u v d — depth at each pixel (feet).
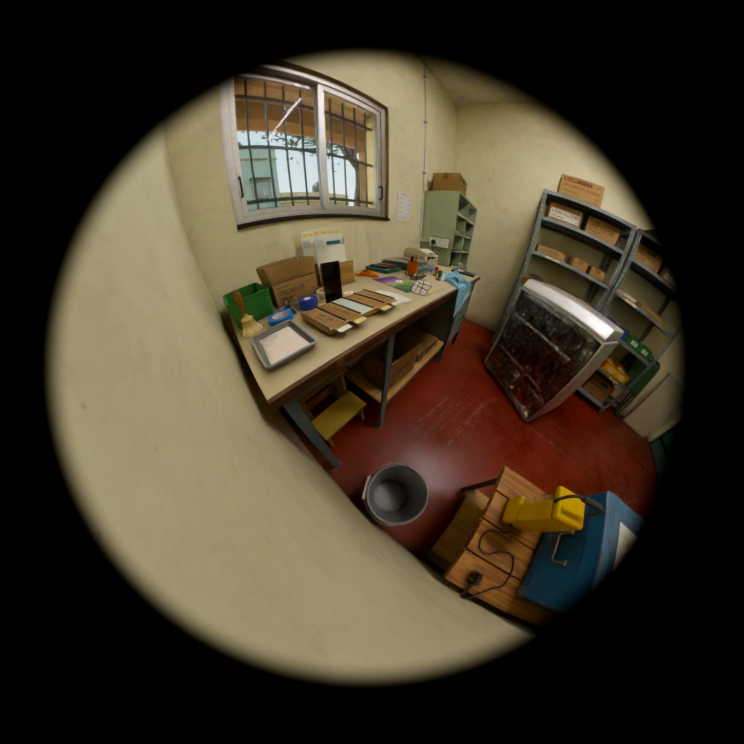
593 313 1.448
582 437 2.470
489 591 0.539
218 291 1.847
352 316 1.576
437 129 1.927
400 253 4.344
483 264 5.336
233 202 1.307
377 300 1.859
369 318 1.707
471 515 1.823
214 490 0.192
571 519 0.436
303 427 1.511
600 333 1.268
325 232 2.097
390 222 3.414
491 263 5.065
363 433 3.488
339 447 3.256
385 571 0.464
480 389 4.213
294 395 1.091
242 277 2.023
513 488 1.309
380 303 1.804
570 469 2.029
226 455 0.321
